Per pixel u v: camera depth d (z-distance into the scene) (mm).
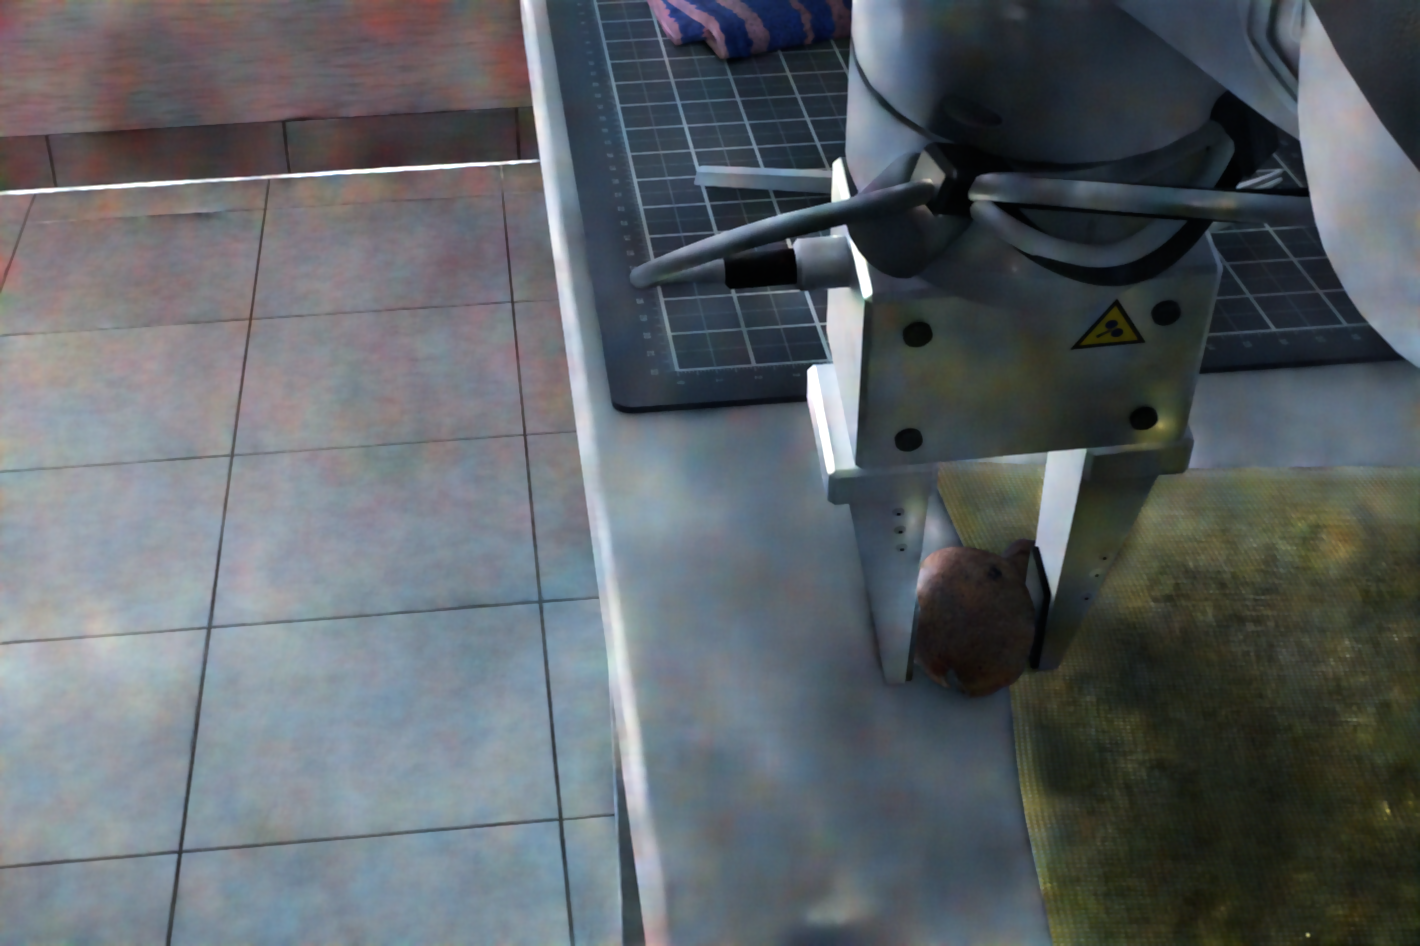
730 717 543
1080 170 379
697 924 479
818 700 548
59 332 2655
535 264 2800
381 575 2191
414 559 2215
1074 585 520
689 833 505
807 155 839
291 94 2989
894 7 375
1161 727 535
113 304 2715
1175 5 322
